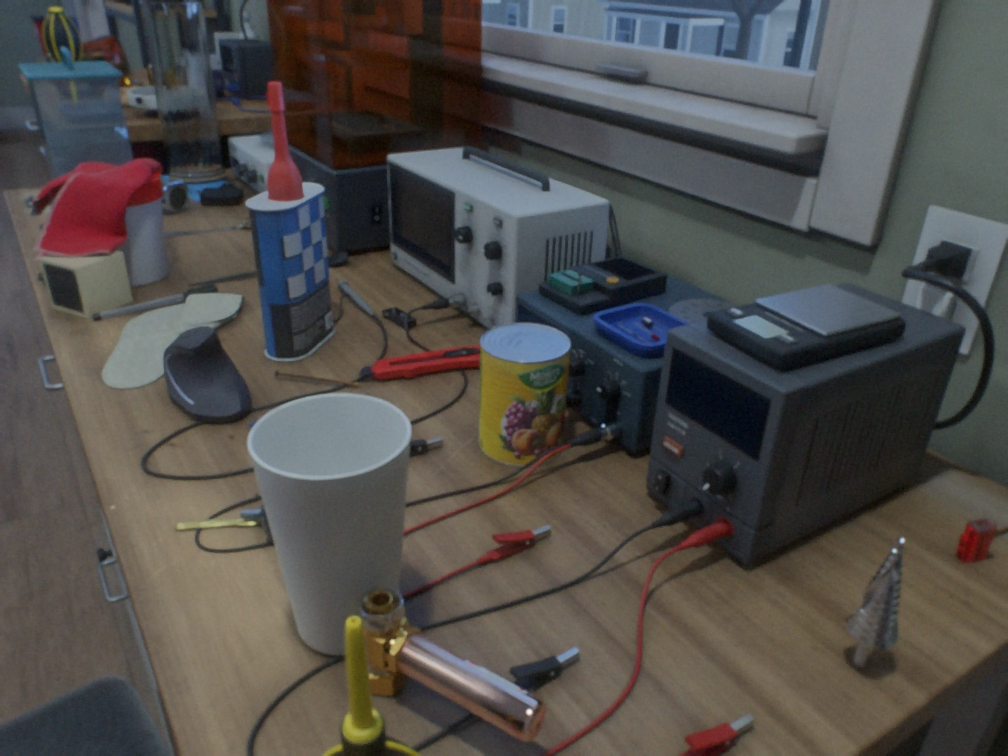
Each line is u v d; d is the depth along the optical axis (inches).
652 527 22.40
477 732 17.46
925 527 24.49
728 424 21.43
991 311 26.26
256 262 31.27
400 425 18.49
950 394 28.13
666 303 30.66
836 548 23.46
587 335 27.82
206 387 28.92
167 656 19.05
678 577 22.12
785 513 22.13
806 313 21.99
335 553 17.22
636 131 37.63
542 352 25.50
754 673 19.19
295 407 18.73
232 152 57.71
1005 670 25.67
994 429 27.10
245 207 52.56
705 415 22.10
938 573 22.63
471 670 16.65
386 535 17.79
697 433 22.61
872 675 19.26
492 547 22.98
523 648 19.64
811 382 20.10
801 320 21.54
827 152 29.27
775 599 21.47
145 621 20.01
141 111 62.68
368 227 44.30
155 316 36.22
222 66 71.73
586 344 27.84
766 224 33.16
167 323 35.48
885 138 27.27
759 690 18.74
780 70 32.69
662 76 38.25
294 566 17.71
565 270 34.29
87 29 112.19
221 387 28.86
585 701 18.29
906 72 26.14
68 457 77.72
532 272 33.34
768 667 19.37
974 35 24.71
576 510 24.67
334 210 42.97
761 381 20.14
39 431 81.68
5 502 71.16
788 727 17.85
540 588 21.54
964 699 27.19
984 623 20.93
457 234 35.02
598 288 30.28
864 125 27.81
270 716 17.65
